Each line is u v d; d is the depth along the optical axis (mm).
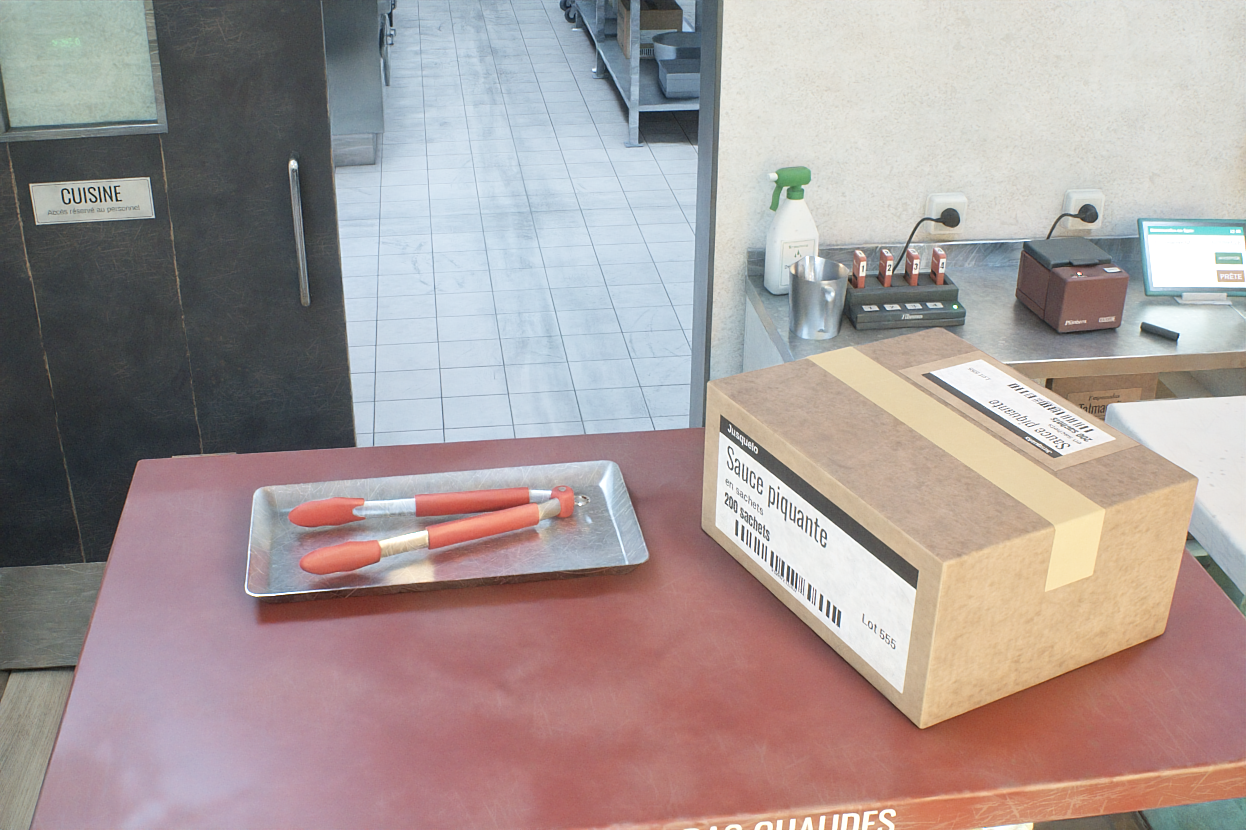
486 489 1288
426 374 4775
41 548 3209
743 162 3047
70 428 3082
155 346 3019
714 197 3072
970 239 3193
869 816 945
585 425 4462
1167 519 1036
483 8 9771
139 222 2891
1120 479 1032
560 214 6129
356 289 5414
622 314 5204
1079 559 1004
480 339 5018
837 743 993
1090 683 1048
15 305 2938
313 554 1155
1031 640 1019
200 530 1235
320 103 2825
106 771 964
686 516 1256
